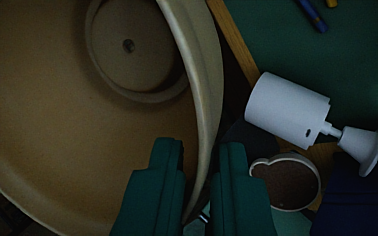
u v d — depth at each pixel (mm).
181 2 75
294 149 365
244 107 1408
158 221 68
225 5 320
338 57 274
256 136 625
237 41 339
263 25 306
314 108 274
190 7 81
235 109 1452
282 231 514
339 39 263
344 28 254
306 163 333
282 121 287
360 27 244
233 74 1333
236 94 1392
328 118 320
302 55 298
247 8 305
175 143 103
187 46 67
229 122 1524
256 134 622
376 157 245
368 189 261
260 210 73
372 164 248
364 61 259
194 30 78
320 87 305
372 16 231
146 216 68
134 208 71
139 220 67
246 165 94
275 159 347
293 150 361
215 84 92
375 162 246
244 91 1351
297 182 347
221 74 102
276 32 301
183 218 95
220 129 1599
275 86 294
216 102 94
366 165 258
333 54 275
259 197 77
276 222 520
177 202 76
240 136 656
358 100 285
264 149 633
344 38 259
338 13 249
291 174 346
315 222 266
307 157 356
